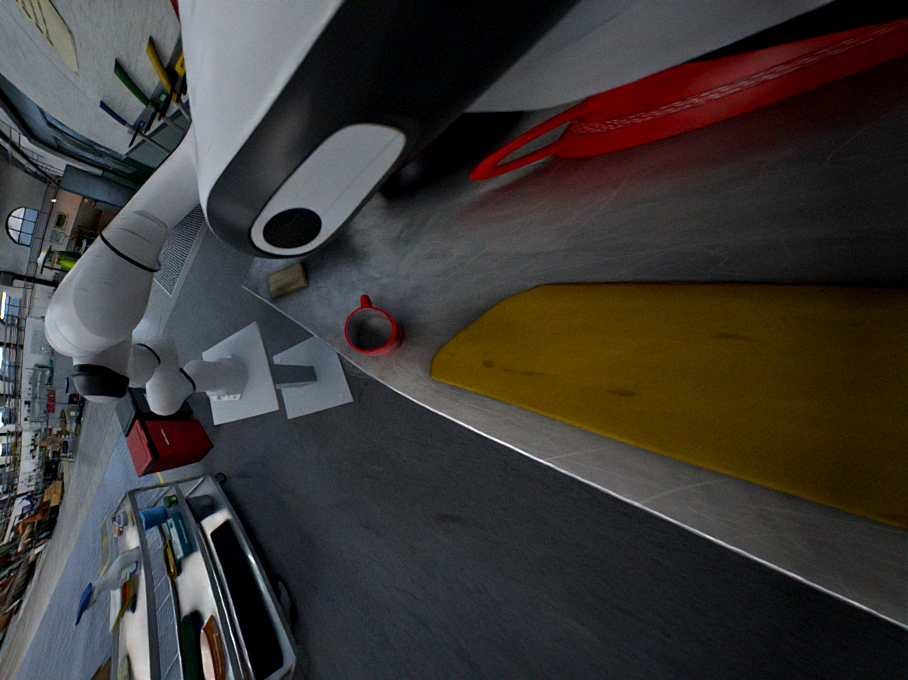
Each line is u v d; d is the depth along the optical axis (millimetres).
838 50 238
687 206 260
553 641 733
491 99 92
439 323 309
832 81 255
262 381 785
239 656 1198
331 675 1037
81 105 1133
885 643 612
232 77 67
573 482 698
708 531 241
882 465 221
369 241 397
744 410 233
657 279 256
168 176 201
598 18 76
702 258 252
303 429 1237
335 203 85
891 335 224
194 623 1061
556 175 293
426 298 322
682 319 243
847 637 620
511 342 271
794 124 256
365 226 406
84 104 1107
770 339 233
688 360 240
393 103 61
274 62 62
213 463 1806
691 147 268
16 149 2378
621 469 252
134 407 1871
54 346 307
